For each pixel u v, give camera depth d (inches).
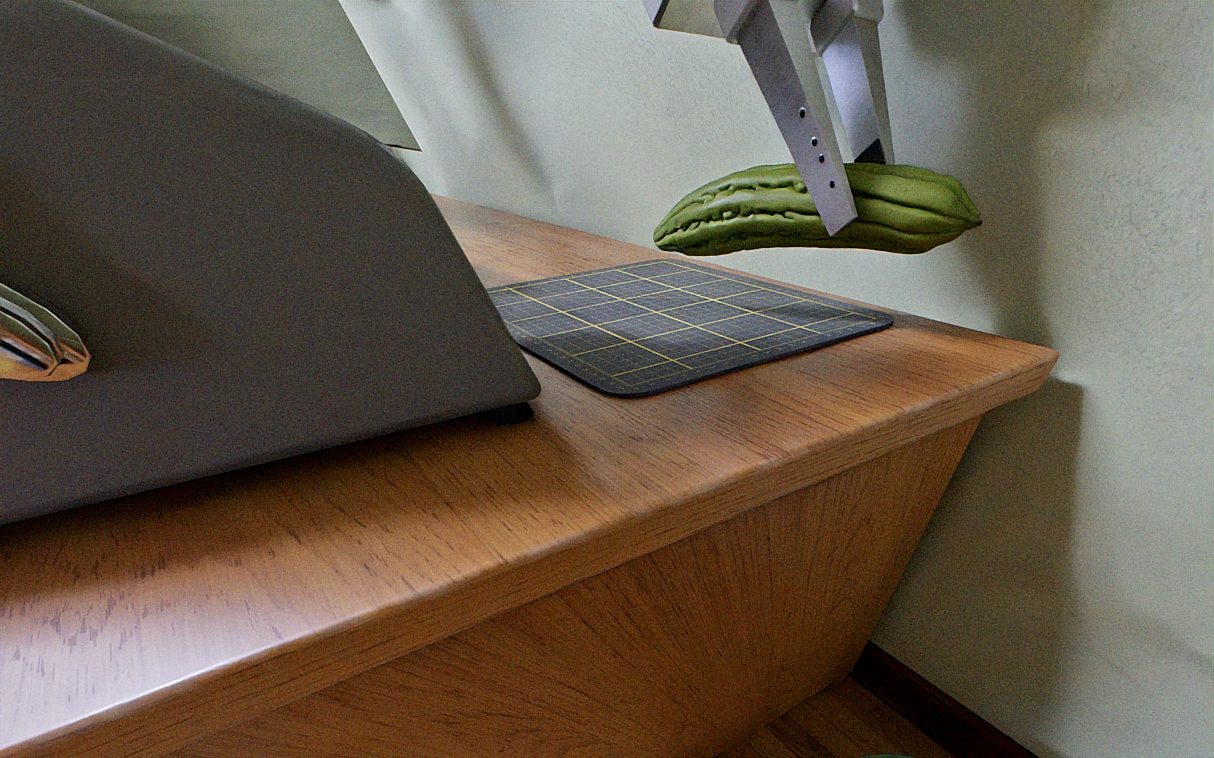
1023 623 17.82
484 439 7.53
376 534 5.94
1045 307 9.93
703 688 15.95
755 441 7.30
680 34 11.41
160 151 4.02
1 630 4.97
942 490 13.71
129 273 4.47
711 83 11.71
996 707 24.14
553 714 10.90
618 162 16.01
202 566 5.59
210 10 4.29
